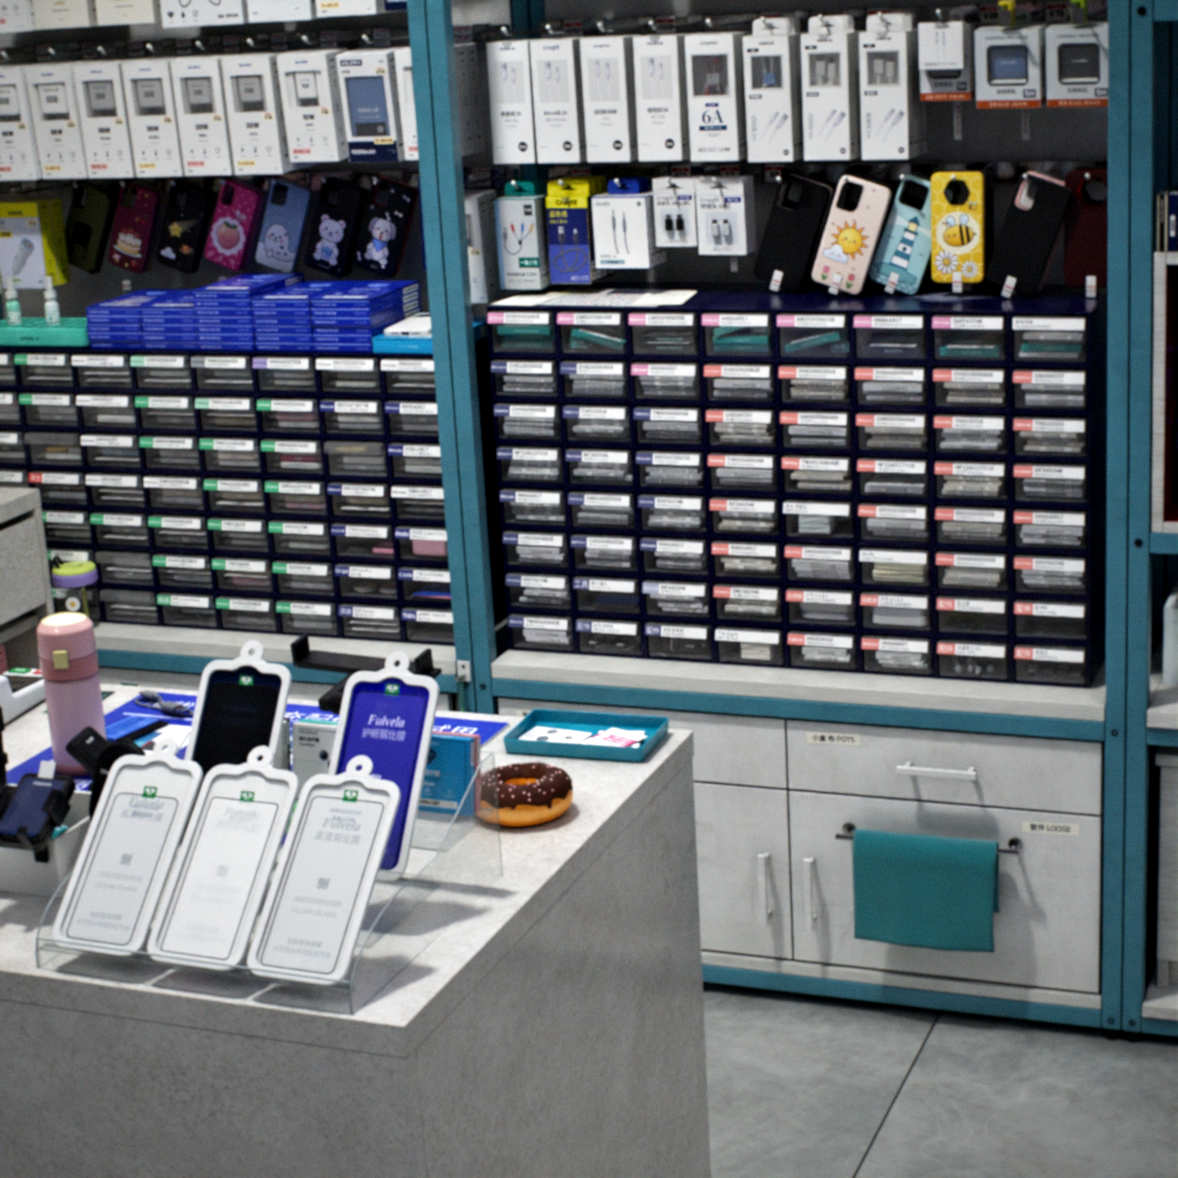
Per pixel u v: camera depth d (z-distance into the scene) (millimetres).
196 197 3957
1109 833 3365
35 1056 2045
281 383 3773
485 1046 2044
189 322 3790
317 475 3769
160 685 3931
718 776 3584
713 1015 3618
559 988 2202
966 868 3414
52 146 3862
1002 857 3446
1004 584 3432
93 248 4058
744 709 3526
